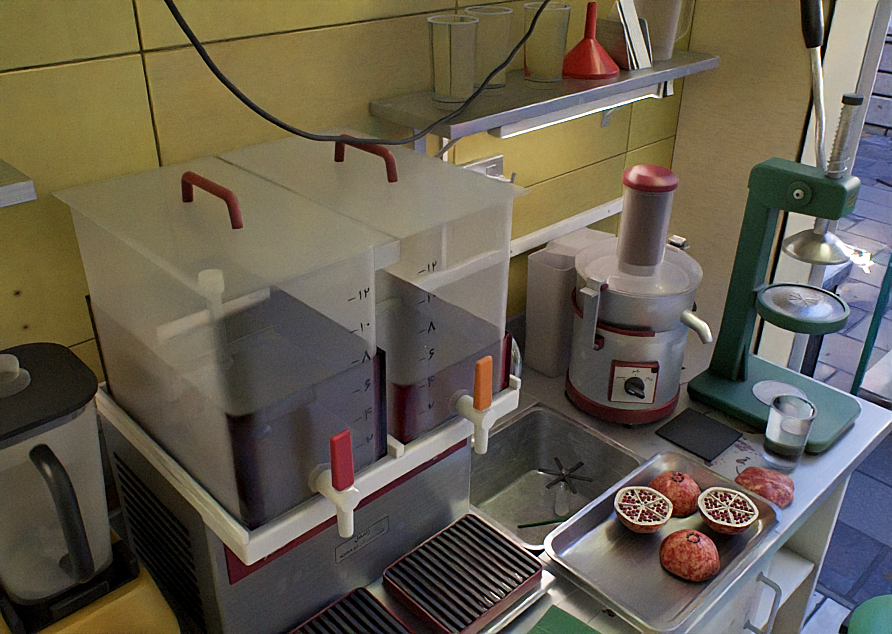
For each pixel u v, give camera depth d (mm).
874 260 4206
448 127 1074
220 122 1028
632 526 1178
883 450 2832
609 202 1702
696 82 1725
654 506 1206
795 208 1314
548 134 1491
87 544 768
